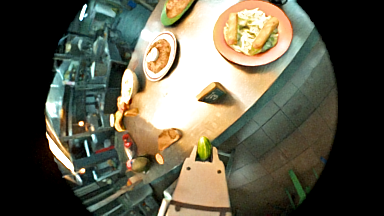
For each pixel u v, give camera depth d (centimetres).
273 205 71.6
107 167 232.9
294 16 11.6
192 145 32.4
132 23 254.9
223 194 7.4
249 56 19.1
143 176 63.8
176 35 32.5
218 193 7.5
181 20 30.6
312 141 56.2
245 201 97.2
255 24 16.7
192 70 30.0
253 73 20.4
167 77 36.5
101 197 241.0
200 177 9.8
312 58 51.2
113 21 502.2
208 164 12.0
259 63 17.7
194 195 7.4
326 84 45.5
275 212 69.2
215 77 26.0
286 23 12.4
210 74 26.8
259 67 19.4
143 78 46.9
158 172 48.2
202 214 5.5
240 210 100.4
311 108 57.7
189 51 29.9
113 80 184.2
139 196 200.4
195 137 31.4
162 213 5.6
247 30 17.8
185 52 30.9
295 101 67.6
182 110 33.5
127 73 46.9
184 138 34.1
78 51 188.6
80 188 95.1
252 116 94.5
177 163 37.8
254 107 92.8
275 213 68.8
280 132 77.6
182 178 9.6
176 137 34.3
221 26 21.5
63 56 148.4
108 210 217.1
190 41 29.4
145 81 45.8
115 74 203.3
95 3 287.6
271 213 72.3
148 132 48.1
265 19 14.9
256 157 92.4
